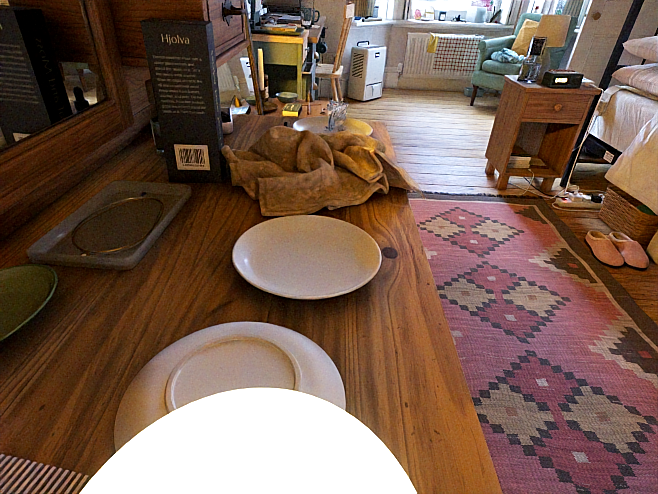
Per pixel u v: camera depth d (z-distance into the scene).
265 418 0.145
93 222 0.518
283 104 1.710
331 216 0.561
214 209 0.562
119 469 0.135
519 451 1.067
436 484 0.267
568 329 1.456
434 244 1.892
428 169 2.689
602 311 1.553
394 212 0.580
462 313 1.500
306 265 0.449
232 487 0.122
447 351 0.363
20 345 0.348
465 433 0.298
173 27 0.518
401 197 0.622
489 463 0.281
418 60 4.484
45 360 0.336
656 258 1.857
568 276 1.732
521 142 2.602
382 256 0.485
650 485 1.019
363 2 3.783
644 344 1.417
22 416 0.295
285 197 0.581
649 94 2.016
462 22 4.383
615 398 1.221
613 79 3.602
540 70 2.273
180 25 0.518
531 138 2.587
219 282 0.429
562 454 1.069
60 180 0.567
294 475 0.127
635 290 1.685
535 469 1.032
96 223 0.517
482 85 3.988
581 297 1.617
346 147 0.666
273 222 0.504
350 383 0.329
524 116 2.206
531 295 1.612
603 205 2.162
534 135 2.577
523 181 2.588
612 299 1.616
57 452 0.274
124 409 0.287
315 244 0.486
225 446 0.134
